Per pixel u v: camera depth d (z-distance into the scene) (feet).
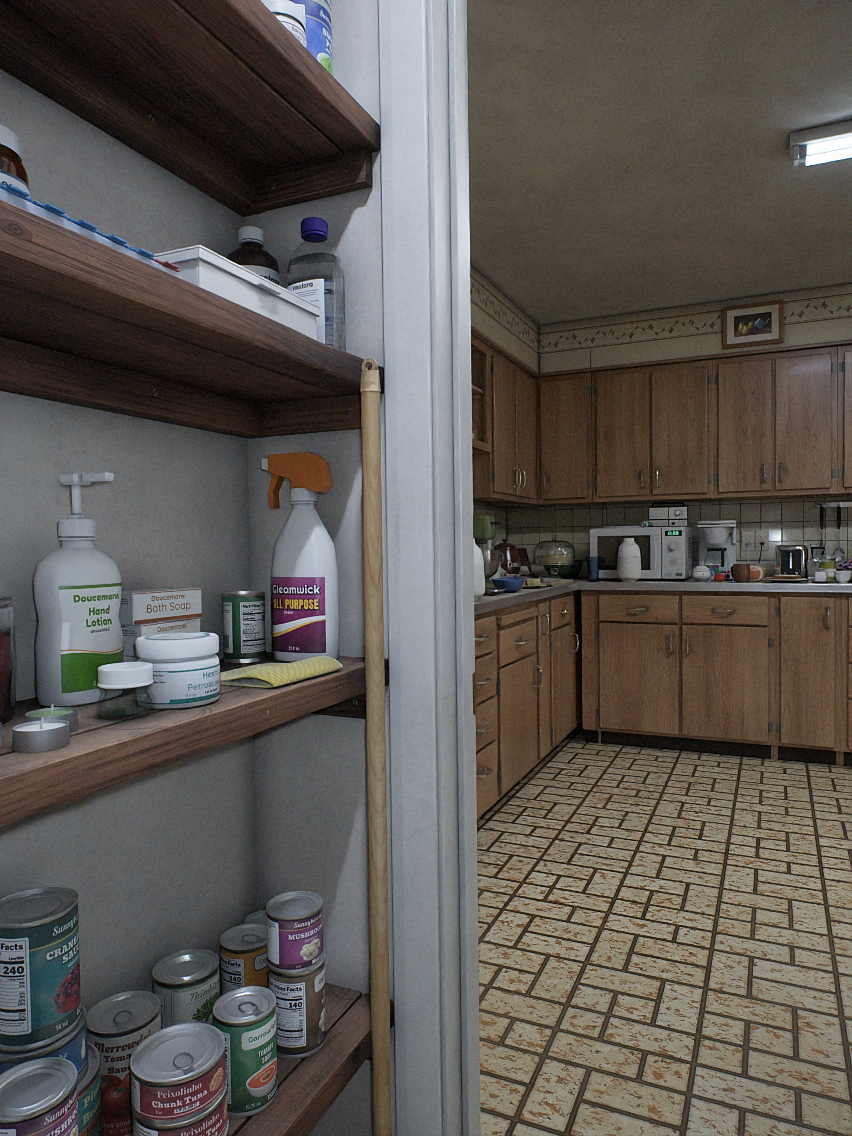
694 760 12.964
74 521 2.396
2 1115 1.891
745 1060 5.458
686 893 8.063
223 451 3.396
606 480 14.620
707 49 6.686
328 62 3.046
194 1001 2.846
